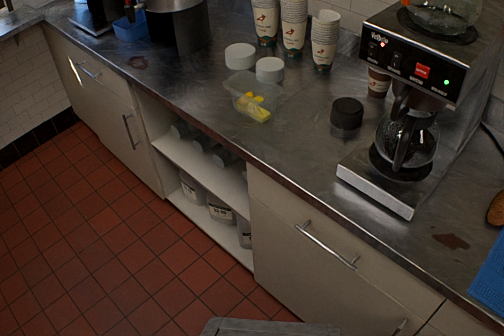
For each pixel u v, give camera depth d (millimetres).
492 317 691
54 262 1881
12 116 2262
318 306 1329
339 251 1028
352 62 1360
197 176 1564
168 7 1301
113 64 1453
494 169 973
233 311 1671
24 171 2358
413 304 904
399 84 756
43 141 2522
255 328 929
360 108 1088
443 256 810
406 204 851
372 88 1186
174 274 1815
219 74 1347
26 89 2248
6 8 1925
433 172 911
